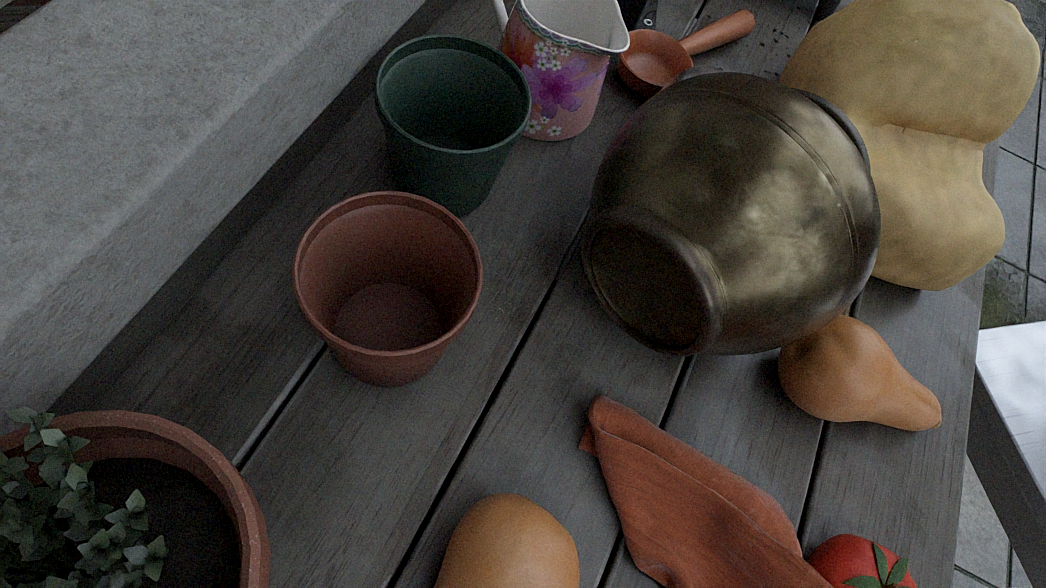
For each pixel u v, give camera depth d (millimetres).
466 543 291
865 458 412
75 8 286
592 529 357
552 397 387
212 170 290
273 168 382
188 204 286
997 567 1337
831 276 305
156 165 260
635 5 518
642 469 351
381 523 336
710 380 415
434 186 386
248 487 241
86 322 260
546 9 461
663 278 316
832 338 378
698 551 346
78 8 287
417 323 383
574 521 357
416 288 391
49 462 201
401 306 386
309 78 330
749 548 327
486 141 437
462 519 309
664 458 352
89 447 244
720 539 340
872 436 421
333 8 321
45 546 203
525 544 281
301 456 343
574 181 464
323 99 355
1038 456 539
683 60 514
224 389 350
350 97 431
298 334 372
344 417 357
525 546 281
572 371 398
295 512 330
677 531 349
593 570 348
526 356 396
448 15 513
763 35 585
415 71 394
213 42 294
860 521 392
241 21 303
